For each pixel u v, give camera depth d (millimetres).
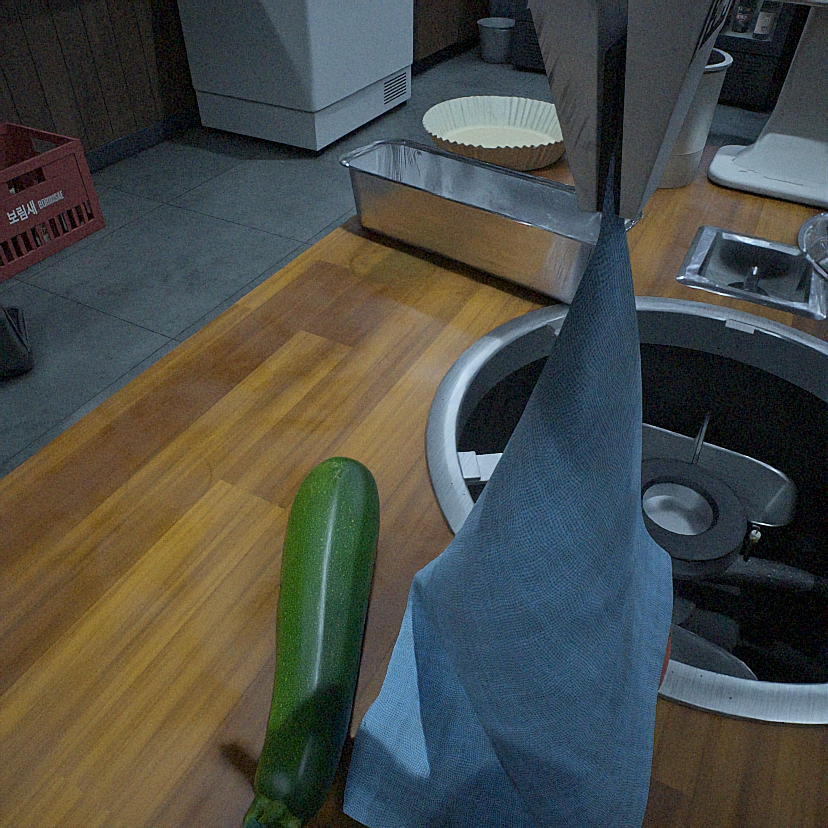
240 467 445
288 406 491
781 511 592
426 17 3327
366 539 353
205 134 2866
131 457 451
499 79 3500
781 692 331
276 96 2579
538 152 791
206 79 2689
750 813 293
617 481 183
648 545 281
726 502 505
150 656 345
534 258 578
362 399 497
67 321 1821
